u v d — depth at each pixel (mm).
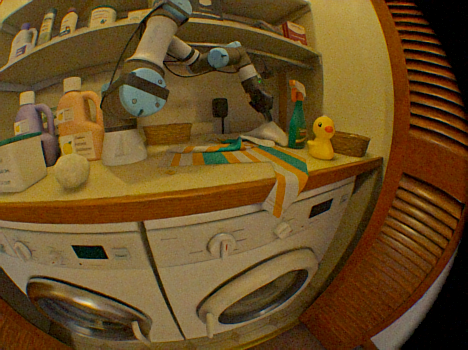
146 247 273
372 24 195
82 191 221
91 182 258
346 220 553
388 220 229
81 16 499
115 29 388
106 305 258
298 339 391
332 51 477
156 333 409
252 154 399
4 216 148
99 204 189
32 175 238
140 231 250
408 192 174
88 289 276
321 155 337
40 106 337
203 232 264
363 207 462
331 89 567
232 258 310
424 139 111
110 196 208
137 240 242
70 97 349
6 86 369
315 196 315
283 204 249
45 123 531
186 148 424
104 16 362
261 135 525
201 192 217
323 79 596
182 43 396
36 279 215
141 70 232
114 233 234
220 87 890
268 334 477
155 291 301
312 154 360
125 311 281
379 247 241
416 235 119
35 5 207
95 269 251
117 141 352
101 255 236
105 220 197
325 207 336
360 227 465
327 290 400
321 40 508
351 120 499
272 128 512
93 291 281
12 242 182
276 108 1007
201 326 439
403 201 189
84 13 484
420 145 126
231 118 964
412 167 157
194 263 291
